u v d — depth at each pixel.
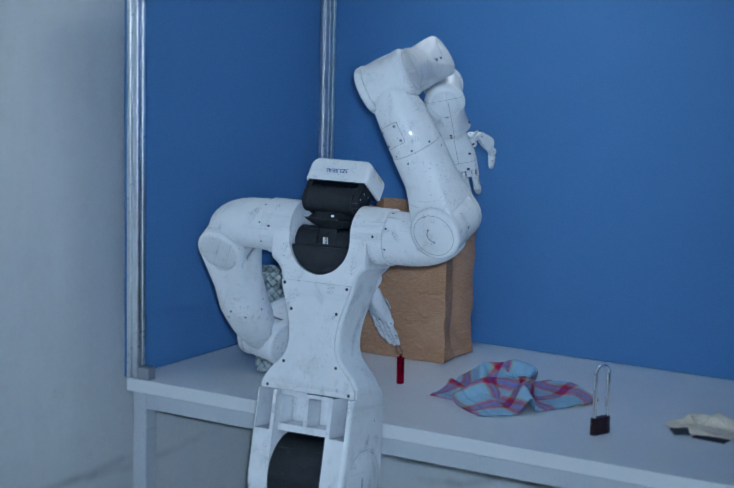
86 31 3.893
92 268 3.993
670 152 4.077
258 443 3.225
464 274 4.232
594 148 4.176
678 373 4.124
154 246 4.011
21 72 3.725
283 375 3.225
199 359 4.158
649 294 4.148
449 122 3.393
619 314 4.195
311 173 3.247
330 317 3.178
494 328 4.376
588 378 4.055
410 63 3.099
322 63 4.507
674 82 4.051
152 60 3.937
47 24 3.780
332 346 3.177
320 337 3.188
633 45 4.092
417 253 3.106
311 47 4.474
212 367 4.081
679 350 4.126
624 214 4.156
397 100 3.052
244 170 4.280
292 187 4.465
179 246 4.090
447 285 4.142
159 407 3.946
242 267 3.330
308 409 3.204
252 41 4.254
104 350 4.060
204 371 4.041
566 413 3.739
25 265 3.796
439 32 4.354
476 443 3.519
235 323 3.415
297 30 4.412
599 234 4.196
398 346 4.215
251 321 3.408
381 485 4.666
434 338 4.163
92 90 3.931
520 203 4.295
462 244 3.082
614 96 4.133
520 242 4.309
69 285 3.929
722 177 4.019
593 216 4.199
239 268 3.329
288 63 4.393
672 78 4.053
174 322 4.103
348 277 3.160
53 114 3.826
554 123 4.222
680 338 4.121
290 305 3.217
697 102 4.028
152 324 4.034
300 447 3.209
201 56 4.088
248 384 3.929
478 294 4.387
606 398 3.584
